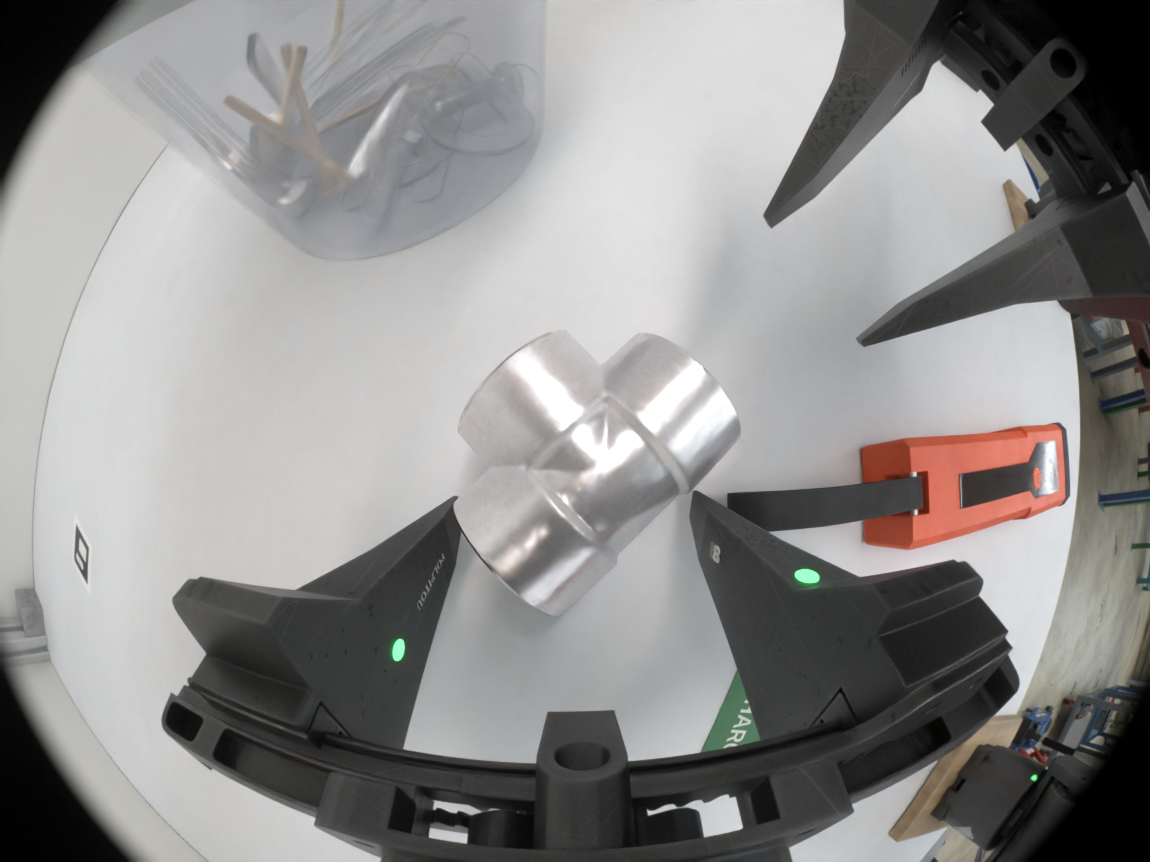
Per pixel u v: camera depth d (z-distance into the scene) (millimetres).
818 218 167
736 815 121
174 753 111
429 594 97
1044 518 142
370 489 145
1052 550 138
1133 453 1024
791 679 67
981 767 91
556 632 137
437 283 158
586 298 157
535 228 163
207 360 153
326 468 146
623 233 163
